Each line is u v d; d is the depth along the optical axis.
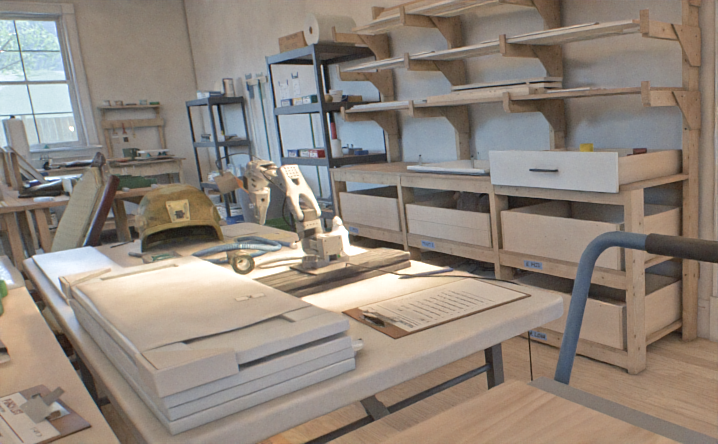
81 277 1.187
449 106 3.668
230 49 6.235
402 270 1.508
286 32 5.280
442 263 3.753
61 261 1.703
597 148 3.095
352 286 1.378
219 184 1.459
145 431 0.740
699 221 2.853
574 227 2.635
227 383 0.769
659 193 2.972
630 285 2.484
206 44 6.691
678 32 2.476
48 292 1.430
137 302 1.015
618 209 3.106
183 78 7.050
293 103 4.441
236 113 6.477
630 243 0.856
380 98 4.384
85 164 6.124
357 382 0.885
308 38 4.137
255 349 0.795
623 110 3.009
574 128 3.251
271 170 1.459
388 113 4.279
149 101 6.809
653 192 2.994
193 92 7.156
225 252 1.819
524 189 2.794
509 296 1.241
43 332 1.076
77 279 1.171
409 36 4.065
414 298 1.253
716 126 2.665
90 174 2.330
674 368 2.627
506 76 3.516
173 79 6.969
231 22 6.077
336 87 4.874
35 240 5.690
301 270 1.363
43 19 6.021
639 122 2.960
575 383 2.521
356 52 4.193
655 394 2.393
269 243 1.868
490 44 2.961
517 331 1.134
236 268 1.513
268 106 5.861
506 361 2.776
